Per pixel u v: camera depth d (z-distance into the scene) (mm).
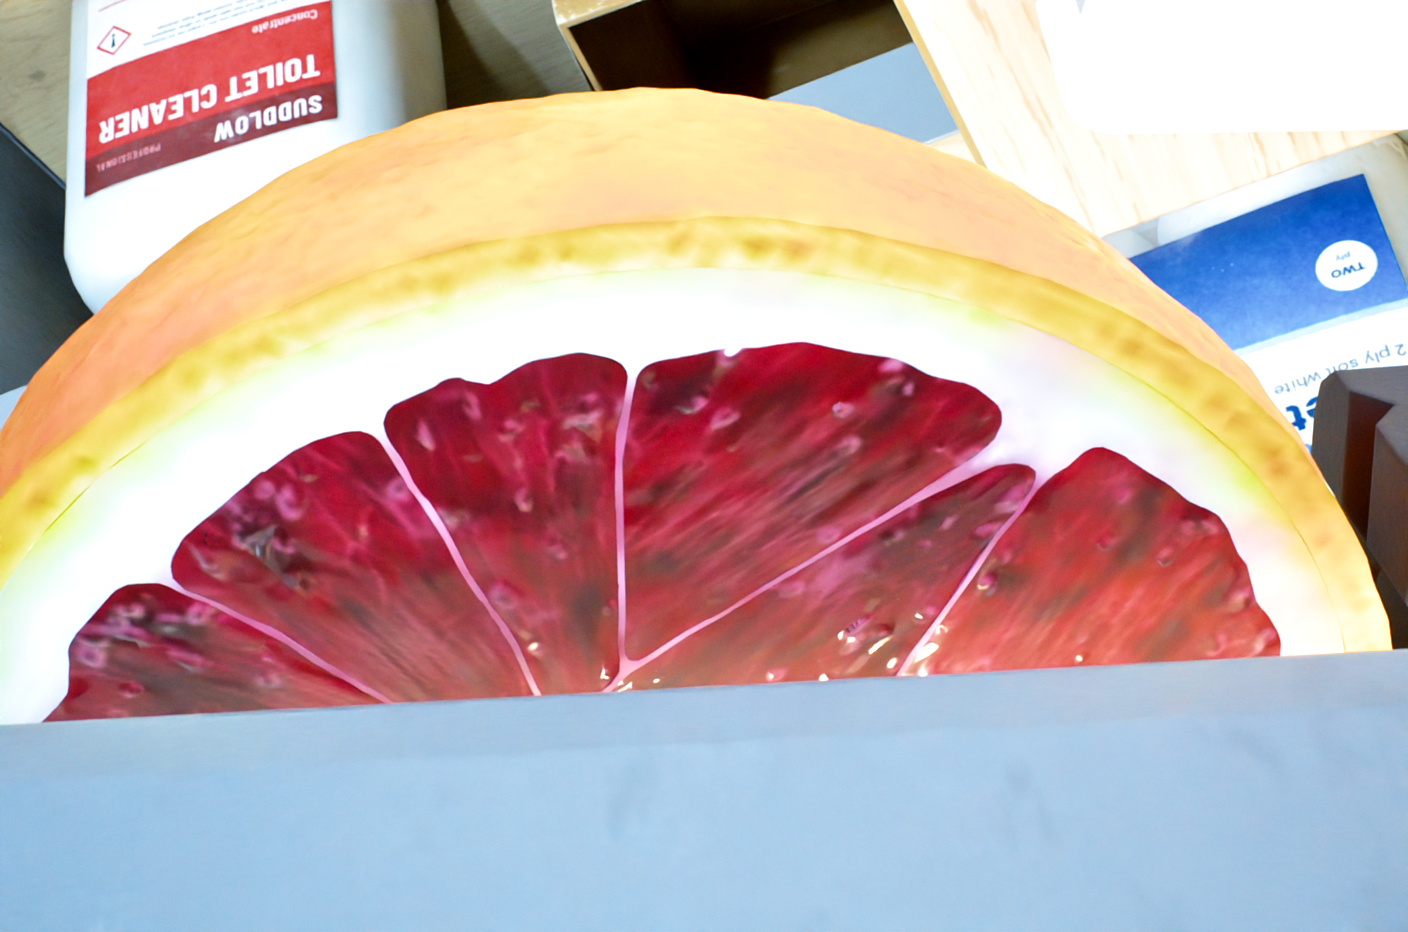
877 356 91
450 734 71
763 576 97
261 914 62
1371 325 810
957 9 372
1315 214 841
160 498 90
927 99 864
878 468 94
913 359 91
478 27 1333
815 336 90
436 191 88
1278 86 363
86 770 70
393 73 1162
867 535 97
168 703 97
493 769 68
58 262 1455
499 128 93
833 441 93
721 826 65
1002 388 93
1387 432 111
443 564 94
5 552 91
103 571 92
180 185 1128
